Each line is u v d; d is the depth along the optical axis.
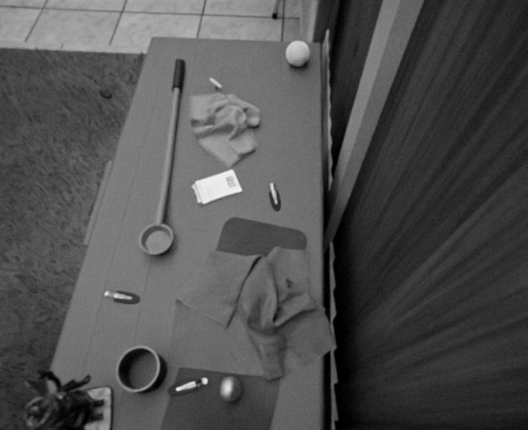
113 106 1.809
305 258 0.821
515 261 0.320
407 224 0.567
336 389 1.059
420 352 0.487
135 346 0.743
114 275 0.810
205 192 0.900
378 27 0.680
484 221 0.359
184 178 0.923
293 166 0.938
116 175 0.928
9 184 1.599
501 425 0.330
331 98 1.577
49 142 1.711
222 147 0.955
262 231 0.852
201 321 0.760
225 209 0.883
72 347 0.742
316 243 0.842
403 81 0.643
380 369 0.656
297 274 0.804
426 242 0.508
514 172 0.330
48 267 1.435
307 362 0.724
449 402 0.419
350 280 0.991
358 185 0.954
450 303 0.432
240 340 0.742
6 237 1.493
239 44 1.146
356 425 0.798
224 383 0.671
